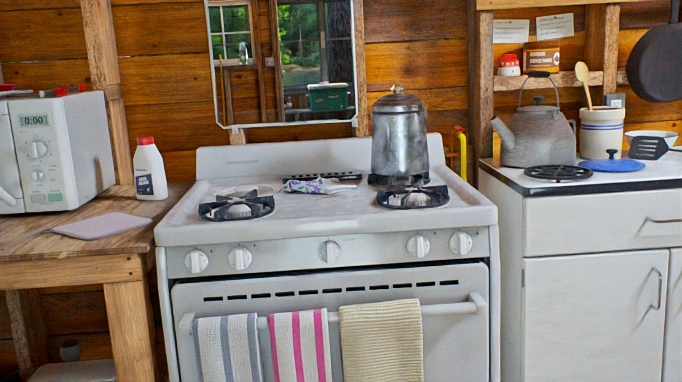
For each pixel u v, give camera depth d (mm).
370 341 1280
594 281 1628
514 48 2069
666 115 2148
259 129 2082
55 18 1970
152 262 1400
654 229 1606
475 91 1995
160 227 1299
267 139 2091
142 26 1990
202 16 1993
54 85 2015
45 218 1560
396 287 1365
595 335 1662
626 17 2067
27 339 2048
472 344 1382
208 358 1269
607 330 1661
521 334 1668
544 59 1945
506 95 2102
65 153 1544
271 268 1329
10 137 1523
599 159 1739
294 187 1612
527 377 1679
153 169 1668
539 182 1593
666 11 2070
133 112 2047
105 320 2199
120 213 1536
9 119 1519
